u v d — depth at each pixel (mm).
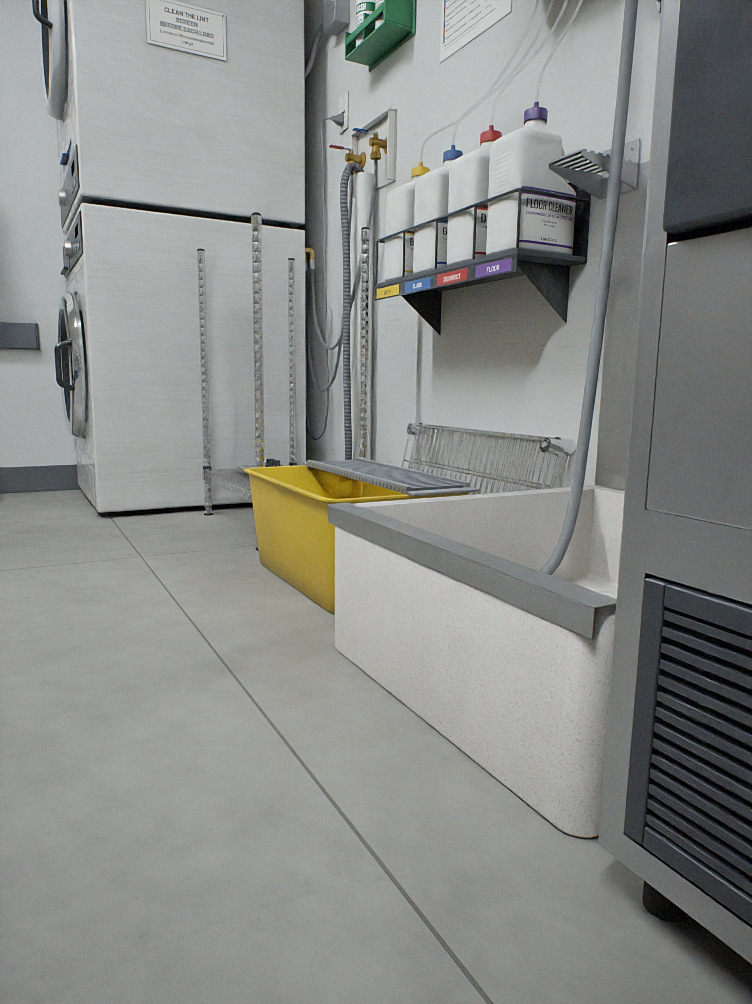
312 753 867
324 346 2470
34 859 669
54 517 2324
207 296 2355
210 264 2343
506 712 785
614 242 1377
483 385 1789
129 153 2175
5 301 2703
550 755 723
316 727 933
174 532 2120
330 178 2501
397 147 2081
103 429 2266
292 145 2409
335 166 2459
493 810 756
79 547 1914
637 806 571
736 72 446
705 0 461
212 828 719
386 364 2231
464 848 694
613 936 585
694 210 479
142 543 1971
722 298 478
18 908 607
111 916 599
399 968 550
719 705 499
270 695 1026
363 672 1113
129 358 2269
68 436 2883
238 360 2438
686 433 511
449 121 1841
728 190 456
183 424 2384
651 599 544
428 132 1931
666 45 504
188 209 2290
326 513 1327
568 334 1510
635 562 561
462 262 1522
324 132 2519
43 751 863
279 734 913
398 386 2173
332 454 2649
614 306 1388
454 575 856
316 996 524
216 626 1312
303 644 1228
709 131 465
